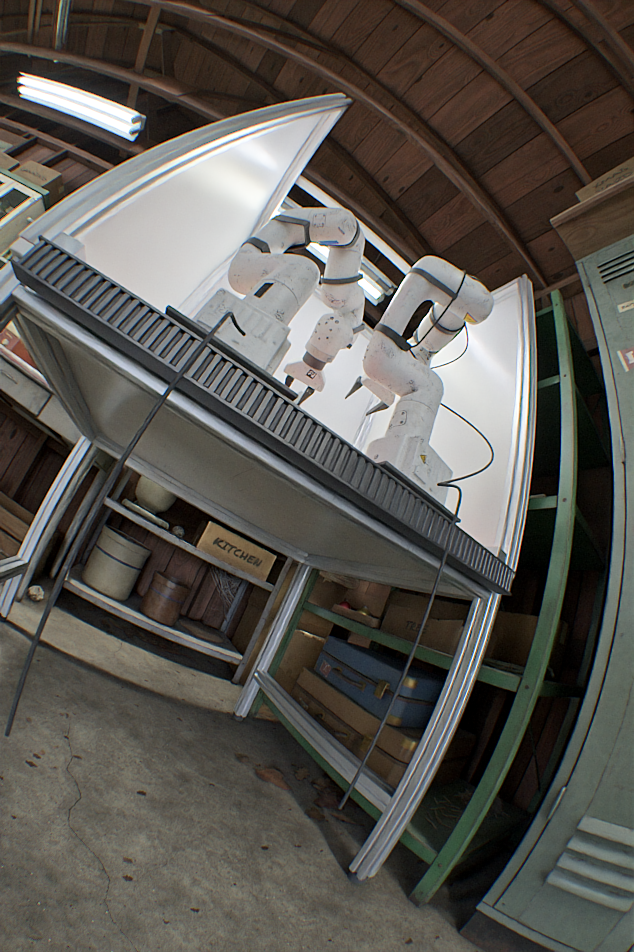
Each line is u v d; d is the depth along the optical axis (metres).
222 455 0.532
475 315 0.532
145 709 0.714
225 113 1.293
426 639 0.761
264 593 1.676
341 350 1.460
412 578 0.726
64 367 0.446
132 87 1.099
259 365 0.352
